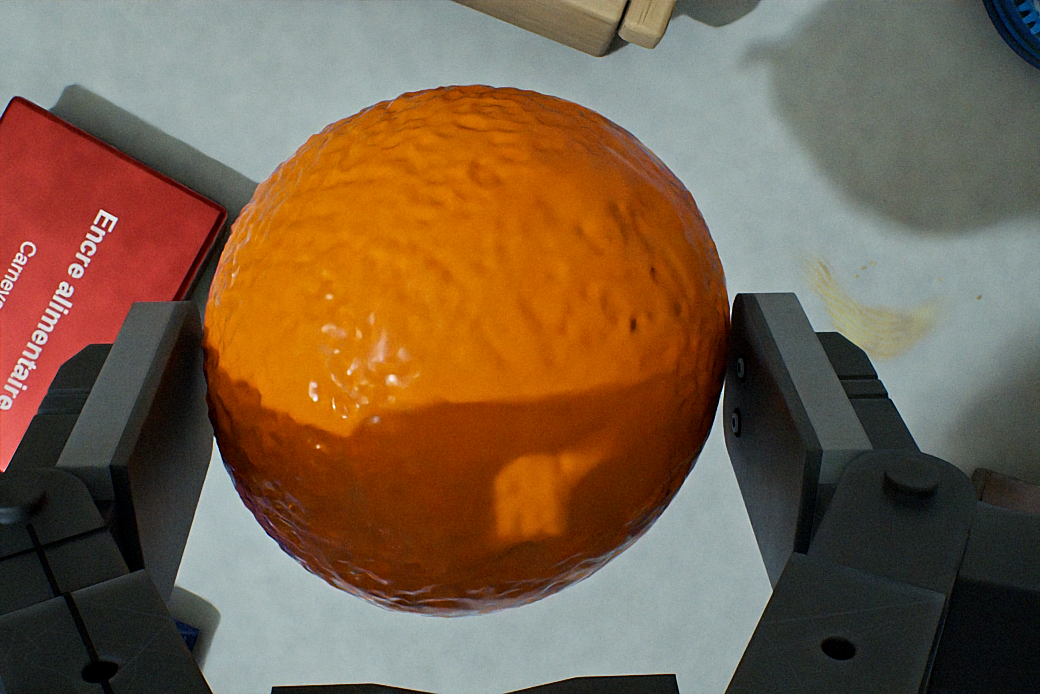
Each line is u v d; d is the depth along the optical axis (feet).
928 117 1.083
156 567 0.434
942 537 0.367
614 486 0.461
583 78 1.068
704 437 0.503
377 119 0.465
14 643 0.300
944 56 1.082
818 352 0.466
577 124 0.470
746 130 1.076
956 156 1.085
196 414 0.501
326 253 0.429
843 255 1.083
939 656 0.393
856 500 0.382
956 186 1.085
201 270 1.038
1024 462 1.095
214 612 1.067
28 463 0.421
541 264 0.427
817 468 0.414
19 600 0.338
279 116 1.057
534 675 1.081
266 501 0.460
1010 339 1.091
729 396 0.532
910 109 1.082
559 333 0.429
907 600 0.318
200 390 0.509
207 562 1.065
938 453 1.091
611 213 0.444
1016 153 1.087
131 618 0.308
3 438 1.003
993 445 1.093
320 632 1.071
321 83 1.058
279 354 0.432
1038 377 1.093
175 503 0.463
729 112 1.075
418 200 0.428
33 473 0.388
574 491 0.449
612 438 0.448
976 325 1.090
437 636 1.076
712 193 1.076
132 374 0.446
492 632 1.078
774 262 1.080
